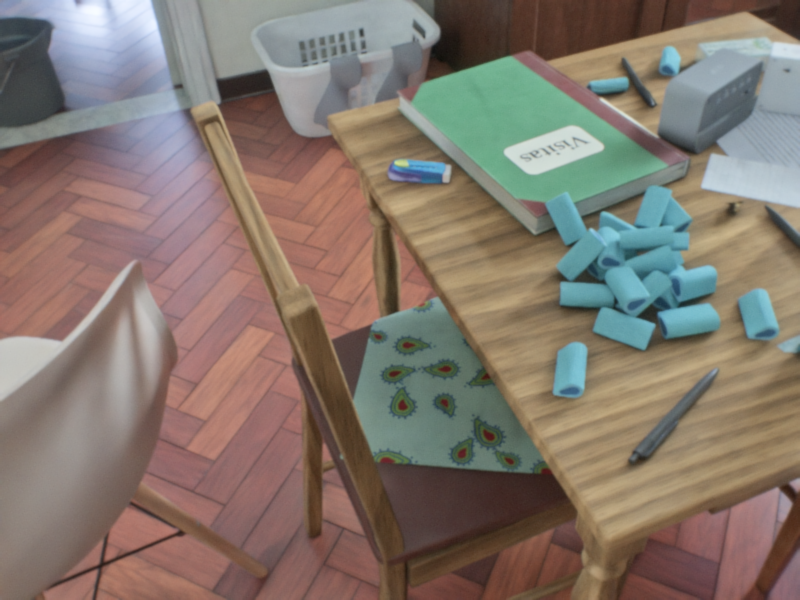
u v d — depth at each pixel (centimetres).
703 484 65.2
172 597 138.9
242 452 160.7
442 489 99.2
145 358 92.1
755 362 74.4
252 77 263.4
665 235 80.0
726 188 94.1
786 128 102.9
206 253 207.7
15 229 219.6
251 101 264.8
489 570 139.5
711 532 142.6
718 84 95.7
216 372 177.0
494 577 138.5
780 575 130.1
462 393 110.1
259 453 160.3
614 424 70.1
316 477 134.4
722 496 65.1
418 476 100.8
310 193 224.9
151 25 312.9
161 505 117.8
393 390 111.1
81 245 212.9
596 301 79.7
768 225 88.9
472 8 238.0
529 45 222.4
